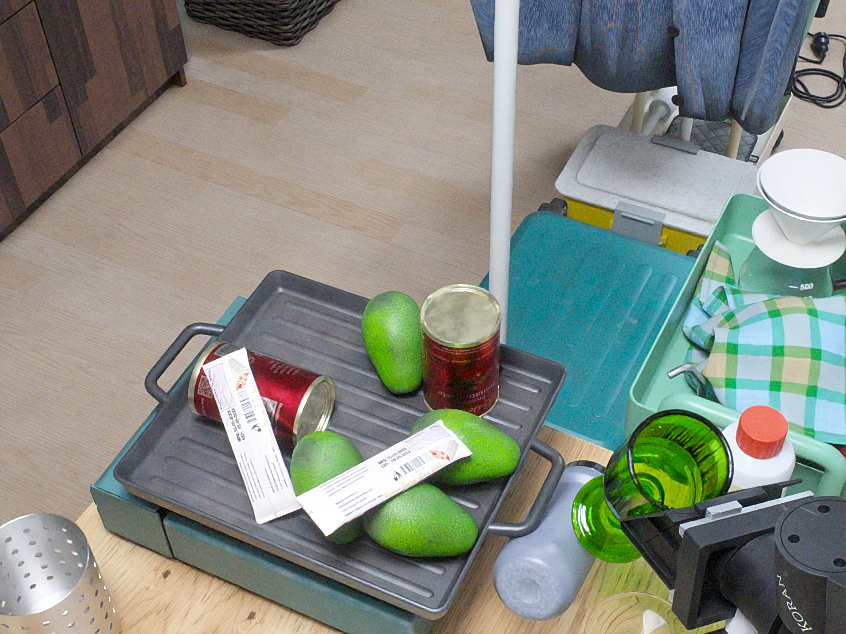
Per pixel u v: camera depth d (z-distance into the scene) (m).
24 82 2.351
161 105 2.831
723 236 1.496
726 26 1.494
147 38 2.658
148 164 2.682
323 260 2.455
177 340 1.150
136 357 2.285
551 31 1.669
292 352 1.166
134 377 2.251
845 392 1.212
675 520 0.752
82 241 2.513
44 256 2.485
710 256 1.431
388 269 2.431
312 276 2.423
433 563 0.999
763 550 0.737
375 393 1.127
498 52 1.218
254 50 2.977
